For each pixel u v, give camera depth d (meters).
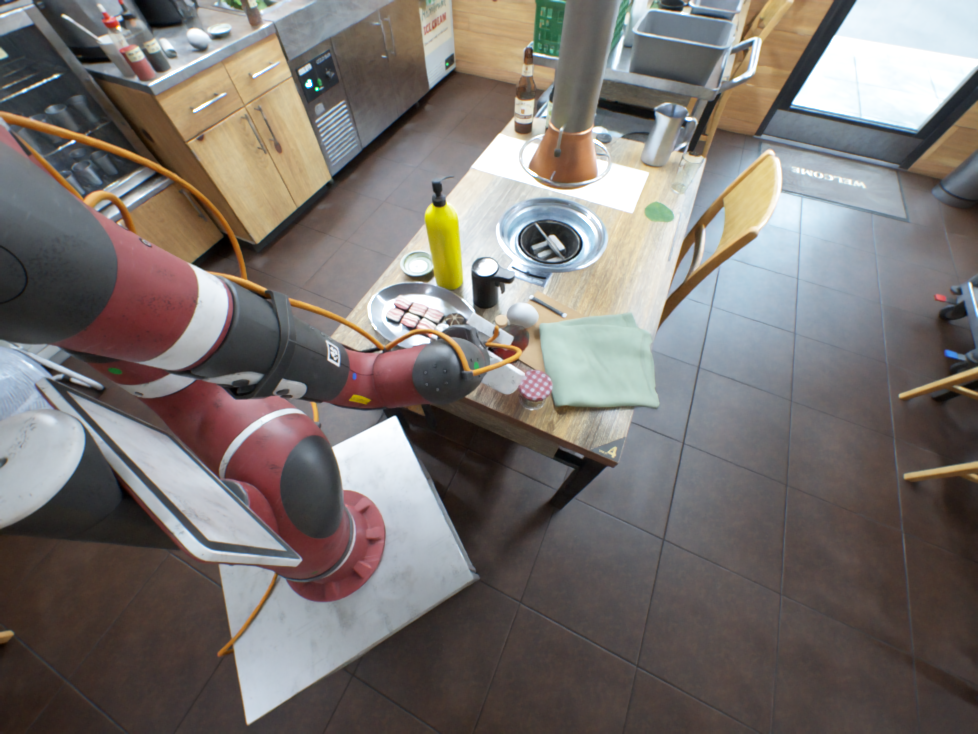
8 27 1.193
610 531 1.350
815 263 2.042
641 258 1.059
